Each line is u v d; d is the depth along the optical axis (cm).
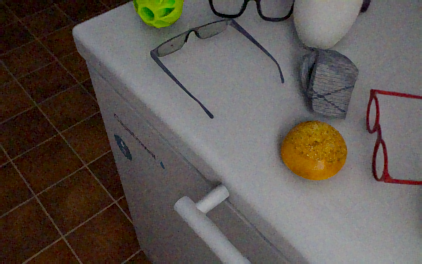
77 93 172.1
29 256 127.2
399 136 49.0
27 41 193.6
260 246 49.1
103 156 151.6
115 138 77.0
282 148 45.6
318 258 39.7
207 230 43.2
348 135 49.1
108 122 75.1
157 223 87.3
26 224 134.0
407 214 42.5
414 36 61.2
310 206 43.0
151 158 65.6
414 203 43.3
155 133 57.6
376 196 43.8
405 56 58.3
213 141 48.4
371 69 56.5
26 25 201.4
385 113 51.3
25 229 132.9
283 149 45.3
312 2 52.5
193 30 57.9
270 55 55.6
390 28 62.4
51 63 183.9
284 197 43.6
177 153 55.3
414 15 64.5
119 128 71.3
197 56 58.0
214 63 57.1
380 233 41.1
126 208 138.0
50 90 173.1
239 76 55.5
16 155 151.6
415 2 66.8
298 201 43.3
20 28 199.9
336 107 49.5
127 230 132.9
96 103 168.5
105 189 142.6
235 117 50.8
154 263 118.6
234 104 52.2
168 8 59.1
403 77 55.5
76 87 174.3
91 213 136.7
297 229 41.4
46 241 130.3
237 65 56.9
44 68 181.8
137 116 60.0
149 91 53.6
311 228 41.4
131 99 56.8
